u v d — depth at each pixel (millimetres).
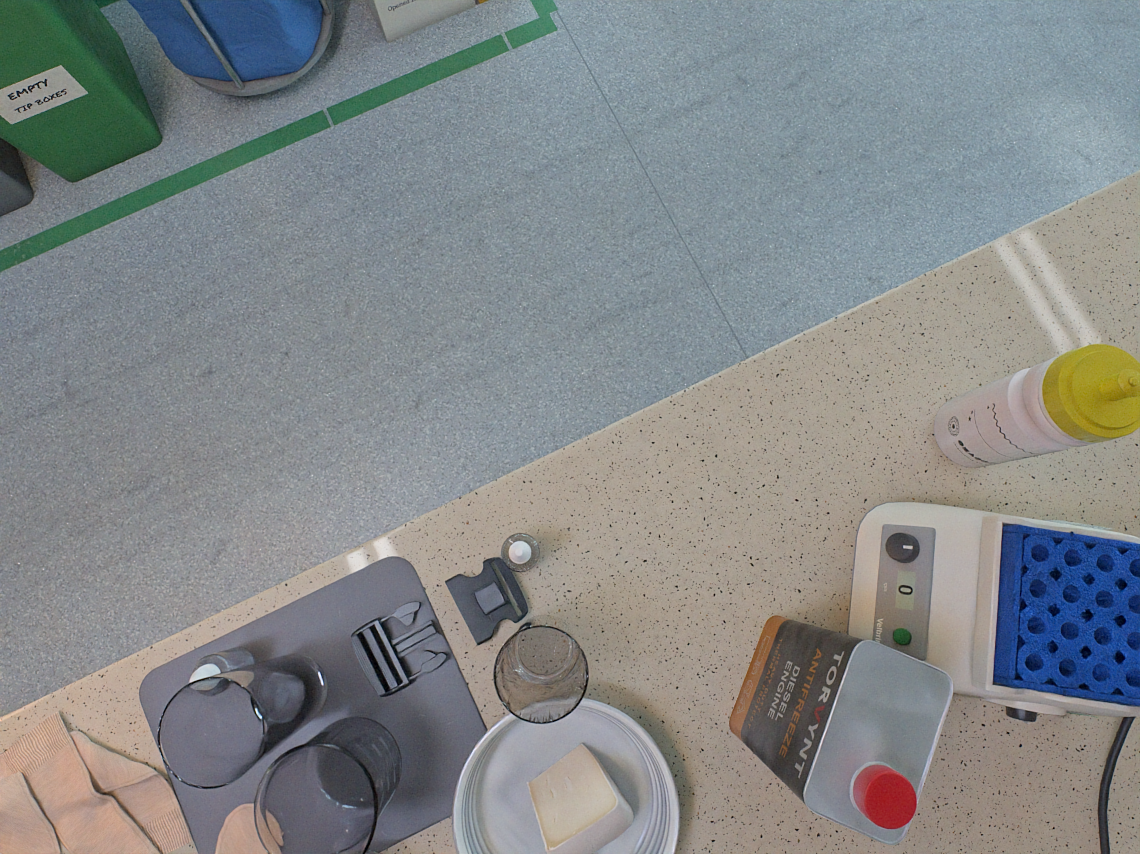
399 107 1700
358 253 1639
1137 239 699
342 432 1570
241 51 1541
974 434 599
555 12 1746
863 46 1739
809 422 666
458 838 560
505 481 654
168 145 1679
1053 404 501
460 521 648
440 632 630
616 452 659
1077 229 700
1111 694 491
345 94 1705
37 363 1589
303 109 1697
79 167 1622
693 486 655
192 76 1628
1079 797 613
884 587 590
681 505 652
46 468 1551
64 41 1315
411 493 1549
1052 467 661
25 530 1528
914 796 416
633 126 1698
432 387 1589
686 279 1636
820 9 1755
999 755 619
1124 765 618
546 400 1586
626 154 1685
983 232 1662
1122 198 706
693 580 641
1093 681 492
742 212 1664
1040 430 532
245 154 1676
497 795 604
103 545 1525
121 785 599
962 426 613
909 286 689
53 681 1478
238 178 1667
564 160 1681
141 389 1582
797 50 1736
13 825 593
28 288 1618
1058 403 496
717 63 1727
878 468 659
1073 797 613
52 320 1606
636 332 1614
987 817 610
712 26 1744
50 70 1356
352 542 1531
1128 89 1728
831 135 1699
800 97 1715
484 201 1662
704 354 1607
